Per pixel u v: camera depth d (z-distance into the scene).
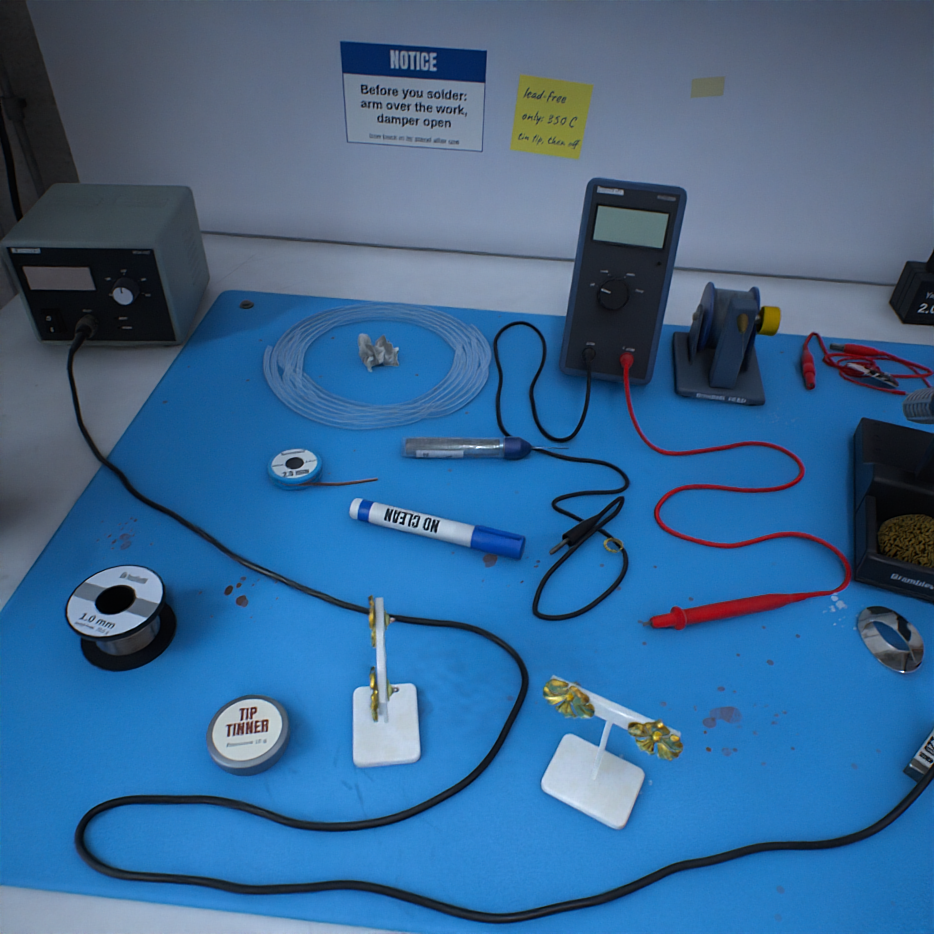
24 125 0.998
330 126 0.846
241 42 0.799
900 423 0.702
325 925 0.380
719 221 0.876
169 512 0.578
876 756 0.456
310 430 0.663
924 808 0.433
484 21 0.766
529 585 0.543
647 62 0.777
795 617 0.531
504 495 0.611
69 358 0.674
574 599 0.536
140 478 0.610
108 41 0.810
